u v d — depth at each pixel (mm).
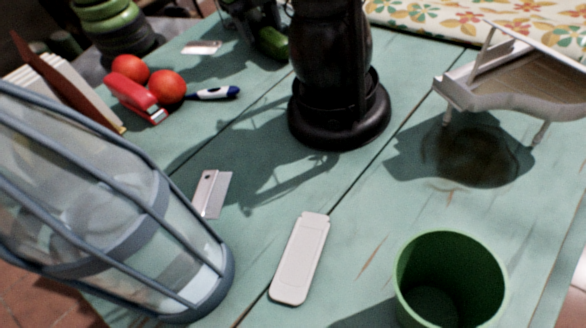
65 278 207
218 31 655
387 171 398
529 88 341
